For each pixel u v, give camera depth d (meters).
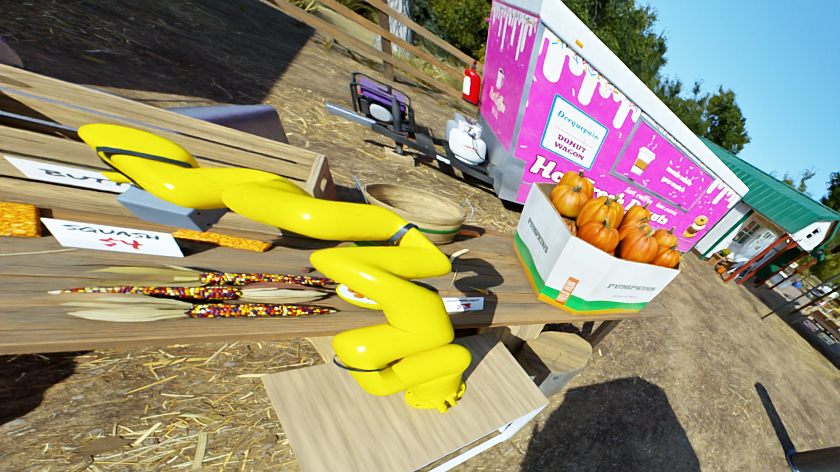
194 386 0.867
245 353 0.989
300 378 0.565
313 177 0.662
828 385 4.581
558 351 1.291
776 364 3.972
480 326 0.828
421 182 2.493
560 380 1.271
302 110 2.333
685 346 2.867
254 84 2.243
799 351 5.229
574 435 1.439
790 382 3.730
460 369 0.557
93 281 0.437
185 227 0.474
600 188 3.085
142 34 1.968
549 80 1.993
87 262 0.463
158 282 0.478
